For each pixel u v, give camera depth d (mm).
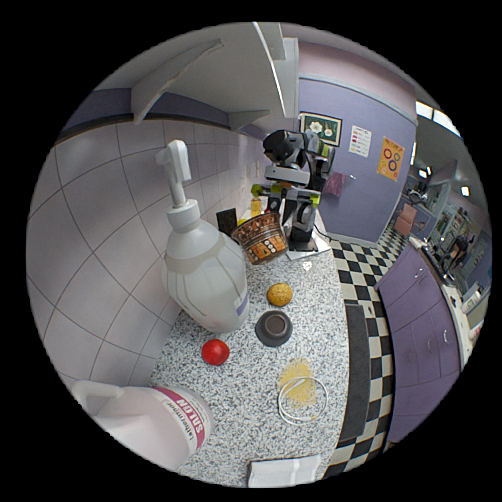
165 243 255
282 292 350
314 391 181
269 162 1404
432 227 1753
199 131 243
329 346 262
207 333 292
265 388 198
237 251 213
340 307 343
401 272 897
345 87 511
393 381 457
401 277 886
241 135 489
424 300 515
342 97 653
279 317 304
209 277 165
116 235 134
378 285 1265
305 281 420
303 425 117
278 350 266
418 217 2160
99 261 106
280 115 357
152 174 173
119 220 135
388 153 927
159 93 56
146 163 150
